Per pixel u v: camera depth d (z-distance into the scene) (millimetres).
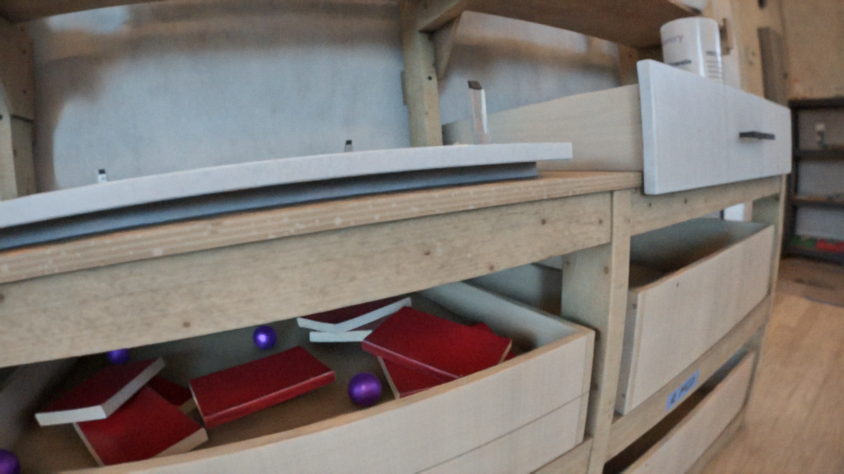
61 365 521
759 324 803
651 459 600
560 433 451
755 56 1792
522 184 353
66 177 618
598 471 507
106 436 339
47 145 591
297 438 304
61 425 390
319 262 292
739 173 541
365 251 306
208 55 707
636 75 1132
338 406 464
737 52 1708
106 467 247
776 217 788
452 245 339
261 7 734
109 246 220
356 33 829
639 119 437
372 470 339
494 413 393
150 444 334
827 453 674
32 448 333
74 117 609
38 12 448
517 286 729
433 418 359
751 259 701
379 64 863
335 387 510
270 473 297
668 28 636
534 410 420
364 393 444
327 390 504
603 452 502
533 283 685
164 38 662
